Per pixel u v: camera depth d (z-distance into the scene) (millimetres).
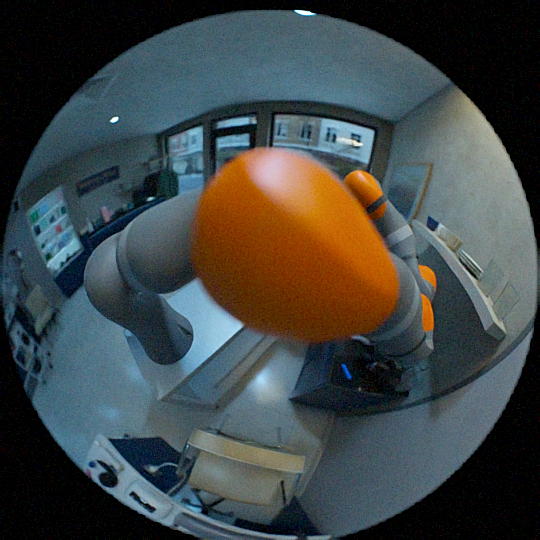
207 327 576
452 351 250
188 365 448
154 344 374
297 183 55
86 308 1275
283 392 1116
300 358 1373
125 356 1056
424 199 612
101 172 1295
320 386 558
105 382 737
